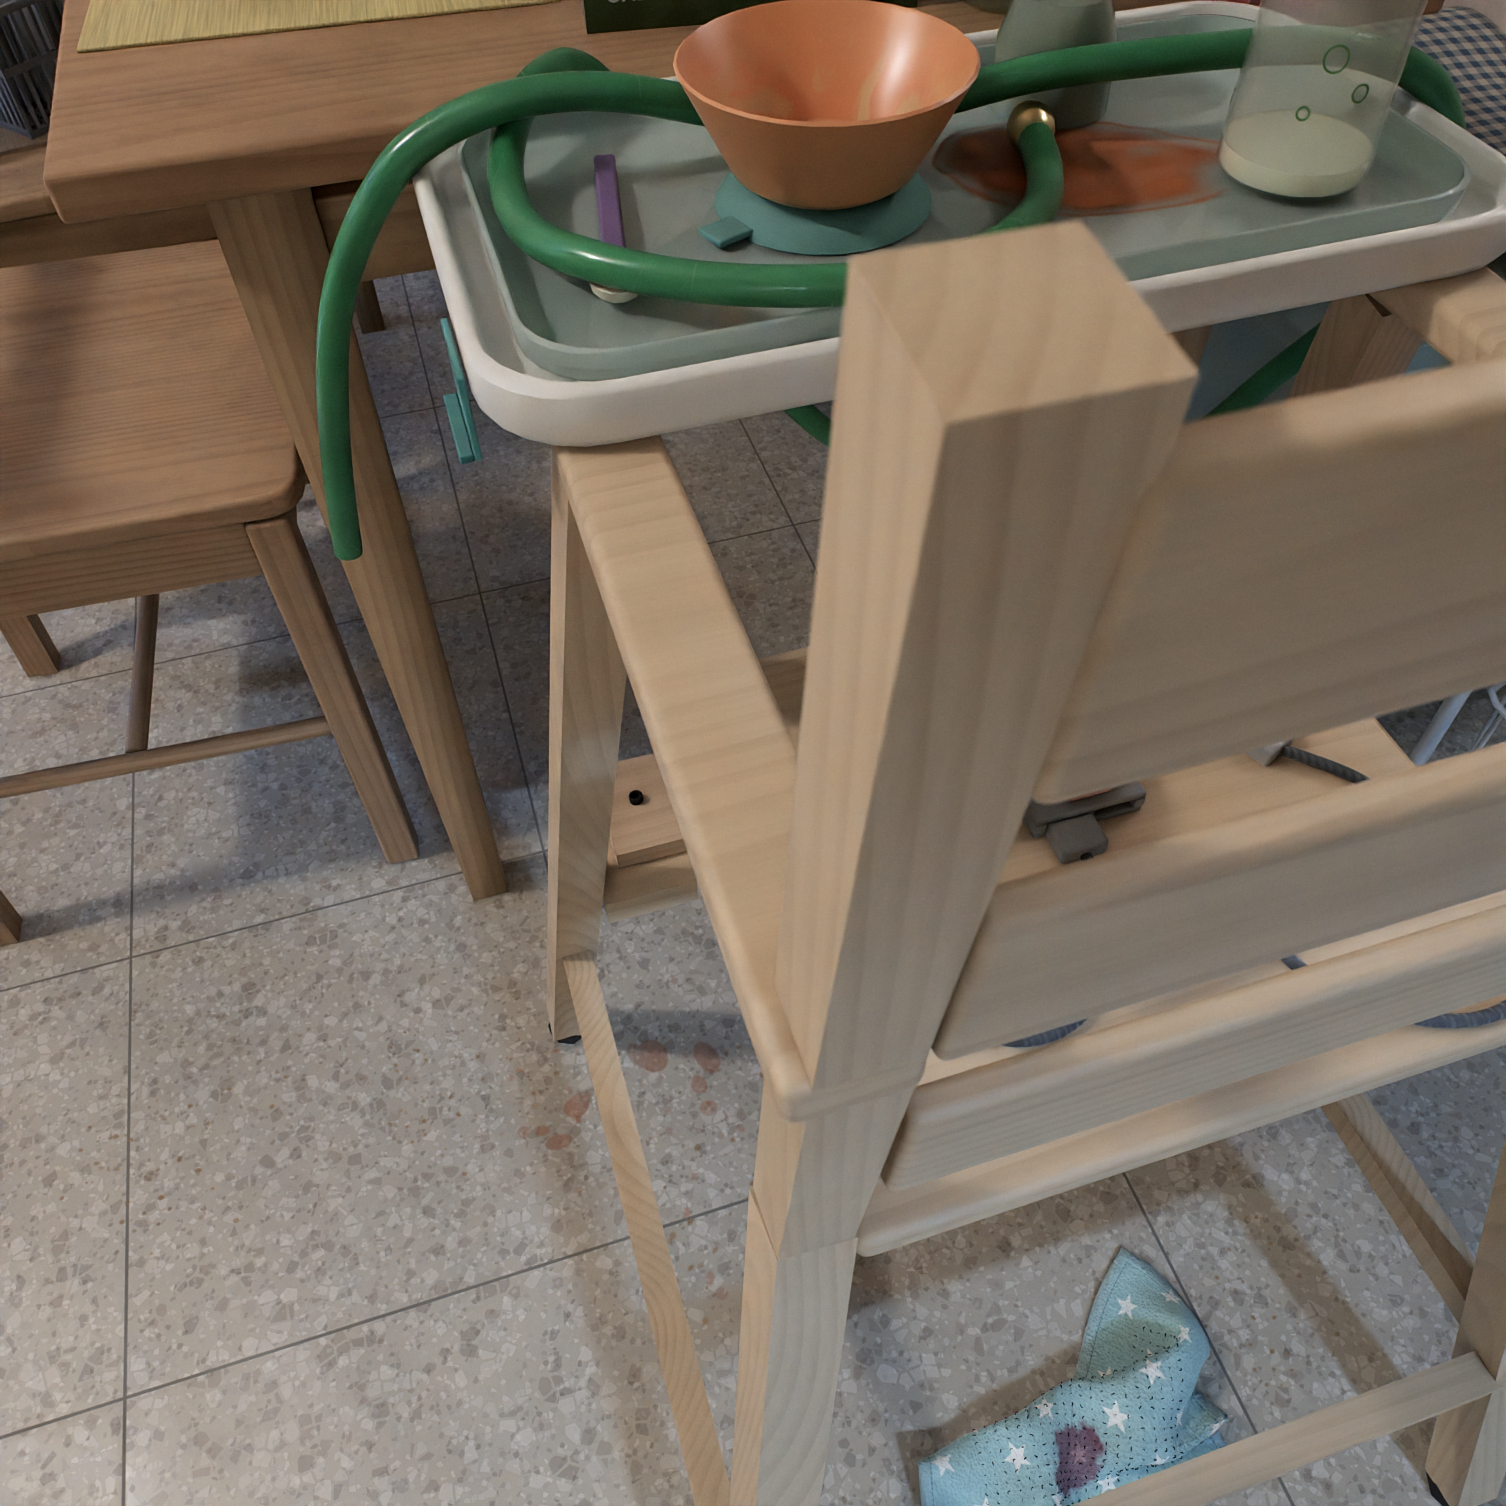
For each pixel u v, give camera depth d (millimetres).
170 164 607
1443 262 514
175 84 660
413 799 1298
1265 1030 378
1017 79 551
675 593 410
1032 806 570
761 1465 532
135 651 1153
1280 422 152
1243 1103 492
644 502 440
